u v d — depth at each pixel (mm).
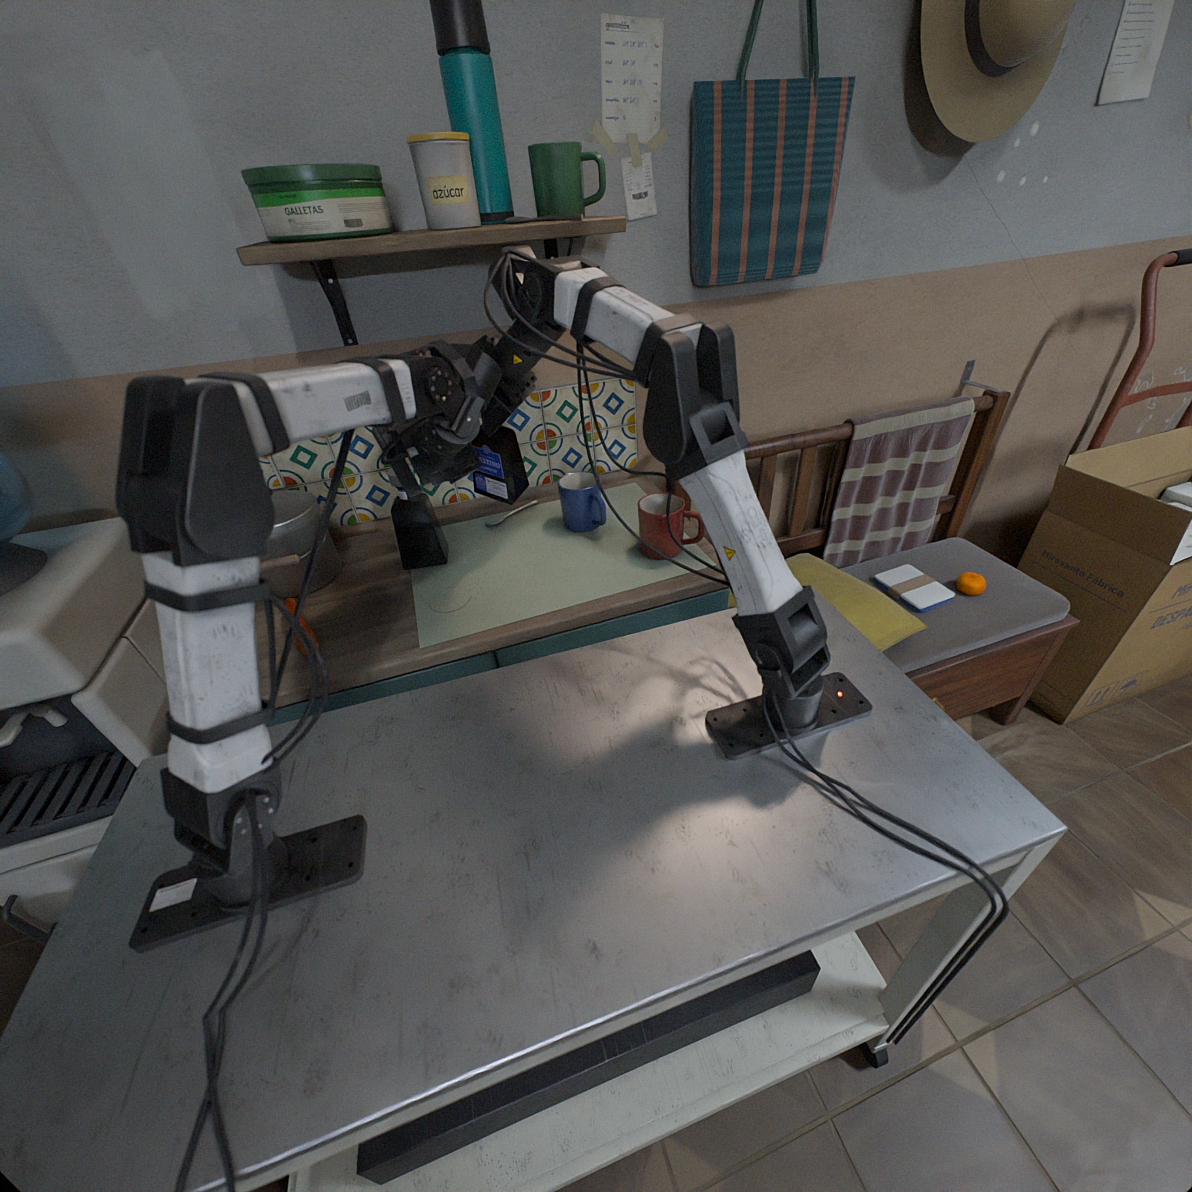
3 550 732
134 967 478
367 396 498
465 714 690
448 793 598
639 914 485
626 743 639
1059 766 1437
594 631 860
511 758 631
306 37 729
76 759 876
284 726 692
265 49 723
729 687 700
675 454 549
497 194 821
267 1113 395
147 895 519
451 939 478
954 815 541
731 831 543
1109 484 1248
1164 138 1237
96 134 717
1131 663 1444
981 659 1256
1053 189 1215
